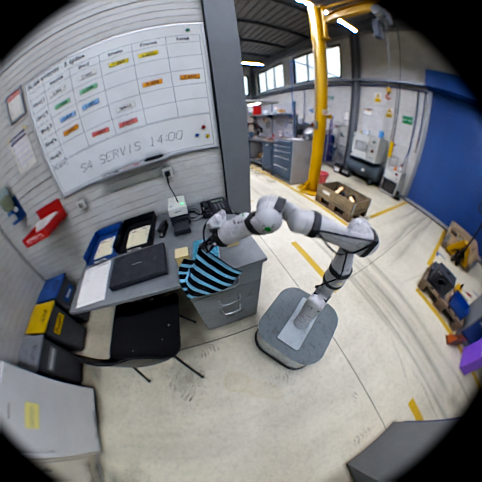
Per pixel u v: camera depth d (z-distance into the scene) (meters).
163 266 0.713
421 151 1.595
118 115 0.633
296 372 0.856
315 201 2.578
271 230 0.376
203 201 1.118
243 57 4.403
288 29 1.929
